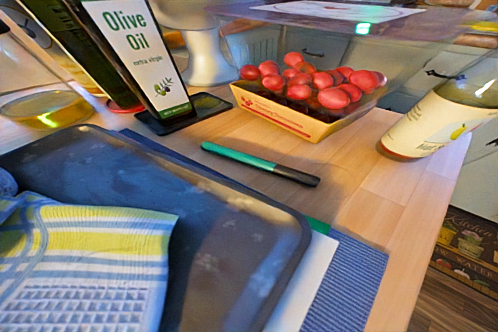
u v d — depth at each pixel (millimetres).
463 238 917
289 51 838
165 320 94
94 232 112
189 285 104
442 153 195
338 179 174
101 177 159
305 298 106
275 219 128
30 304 91
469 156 763
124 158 175
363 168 182
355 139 213
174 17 202
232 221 130
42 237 114
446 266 834
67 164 171
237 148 206
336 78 196
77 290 95
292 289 109
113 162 171
